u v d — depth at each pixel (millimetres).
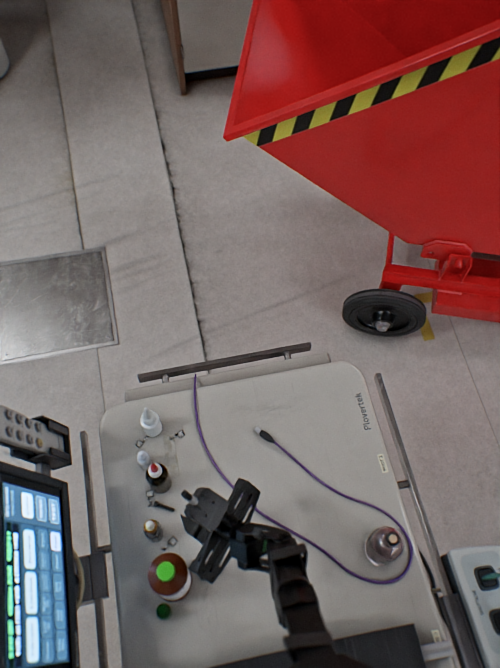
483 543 1938
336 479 1197
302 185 2452
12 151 2489
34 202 2400
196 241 2346
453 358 2174
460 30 2011
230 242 2347
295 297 2259
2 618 892
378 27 2039
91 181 2444
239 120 1628
